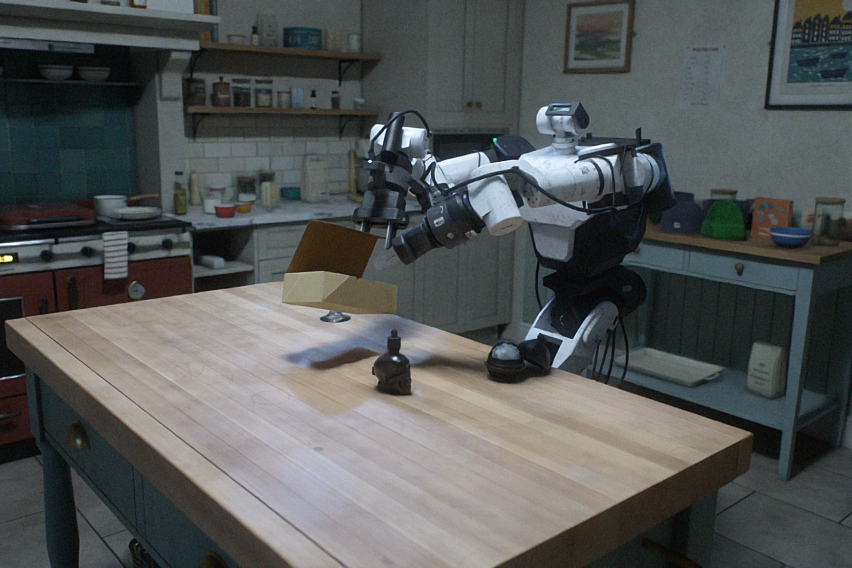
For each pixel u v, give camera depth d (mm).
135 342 1622
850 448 3362
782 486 3003
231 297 2025
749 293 3636
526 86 4525
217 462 1080
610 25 4026
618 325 4227
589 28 4126
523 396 1354
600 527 971
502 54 4415
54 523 1824
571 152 1883
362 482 1030
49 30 2984
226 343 1627
